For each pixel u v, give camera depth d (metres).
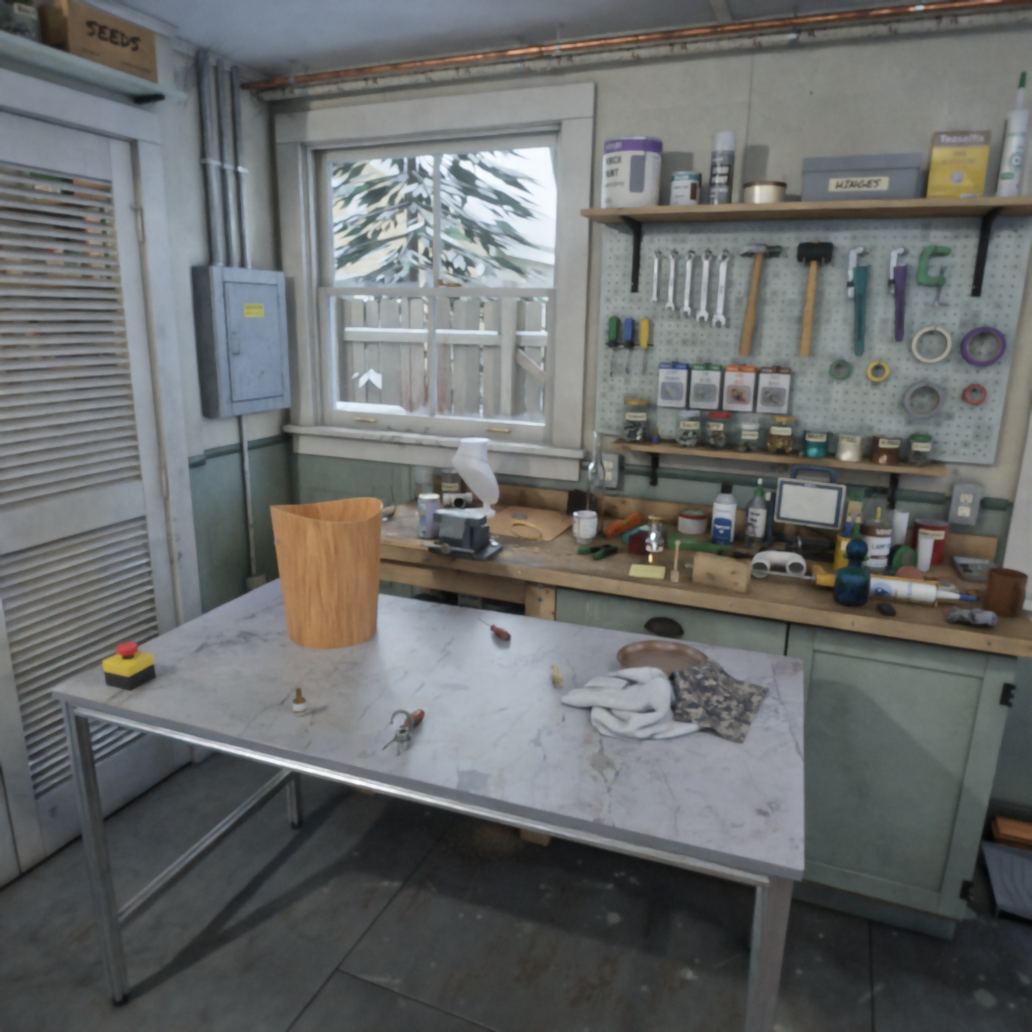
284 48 2.415
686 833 1.134
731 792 1.235
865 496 2.285
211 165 2.503
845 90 2.071
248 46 2.399
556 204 2.522
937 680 1.767
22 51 1.774
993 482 2.149
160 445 2.400
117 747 2.400
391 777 1.272
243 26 2.230
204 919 1.989
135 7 2.091
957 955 1.914
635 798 1.215
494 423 2.745
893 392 2.176
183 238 2.388
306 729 1.399
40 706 2.116
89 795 1.586
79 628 2.227
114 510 2.272
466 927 1.986
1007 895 2.047
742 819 1.168
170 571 2.499
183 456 2.467
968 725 1.762
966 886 1.840
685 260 2.312
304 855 2.240
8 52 1.780
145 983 1.790
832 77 2.075
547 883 2.149
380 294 2.803
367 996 1.774
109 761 2.354
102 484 2.249
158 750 2.535
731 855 1.092
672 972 1.857
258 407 2.762
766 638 1.895
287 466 3.091
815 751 1.918
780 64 2.116
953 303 2.069
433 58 2.468
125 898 2.053
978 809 1.790
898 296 2.088
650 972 1.856
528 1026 1.706
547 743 1.369
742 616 1.907
